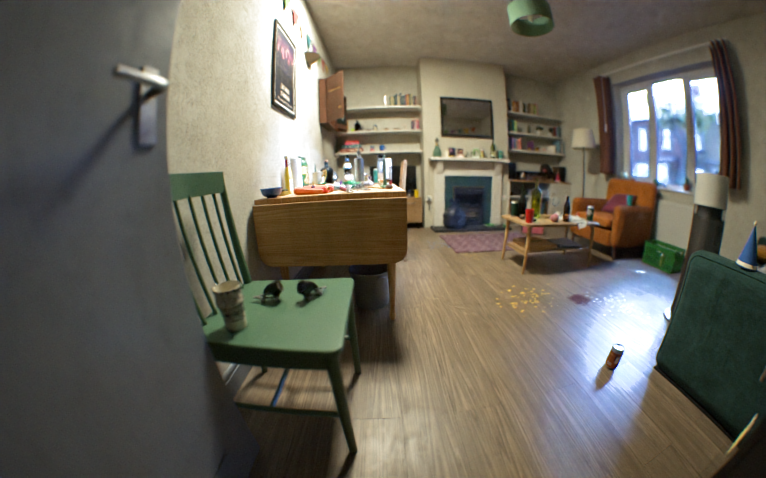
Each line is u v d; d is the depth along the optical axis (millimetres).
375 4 1914
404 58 3286
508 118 3800
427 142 3579
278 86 1406
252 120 1138
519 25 1643
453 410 790
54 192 151
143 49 253
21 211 99
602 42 1816
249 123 1109
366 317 1479
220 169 893
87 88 169
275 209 1152
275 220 1165
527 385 844
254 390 879
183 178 587
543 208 3843
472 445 631
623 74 2016
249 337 551
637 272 1684
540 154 3904
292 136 1784
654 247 1729
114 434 182
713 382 325
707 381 355
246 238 1123
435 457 608
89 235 218
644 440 403
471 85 3345
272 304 722
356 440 687
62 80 120
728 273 354
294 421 751
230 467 440
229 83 875
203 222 792
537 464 504
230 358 541
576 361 903
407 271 2180
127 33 203
